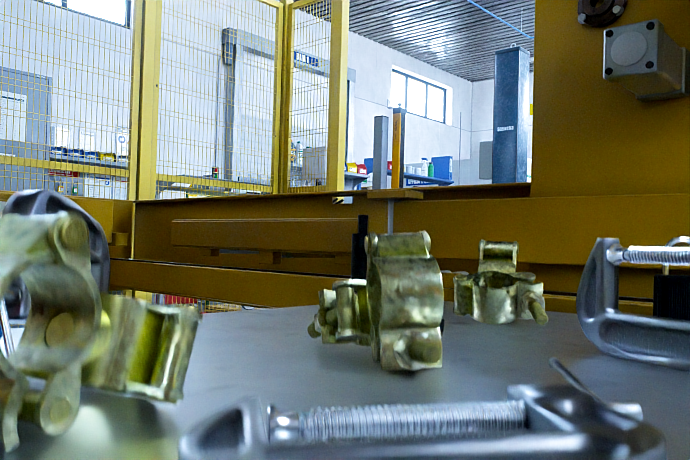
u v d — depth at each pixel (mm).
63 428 271
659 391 395
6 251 266
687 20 889
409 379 409
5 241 274
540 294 706
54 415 267
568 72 1003
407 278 433
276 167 3144
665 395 384
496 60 5412
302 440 277
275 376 406
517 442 221
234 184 2955
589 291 551
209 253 1570
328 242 1280
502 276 743
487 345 560
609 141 956
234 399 345
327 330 499
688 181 881
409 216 1138
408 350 422
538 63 1038
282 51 3174
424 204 1117
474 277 737
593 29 979
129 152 2550
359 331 478
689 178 881
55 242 269
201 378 394
